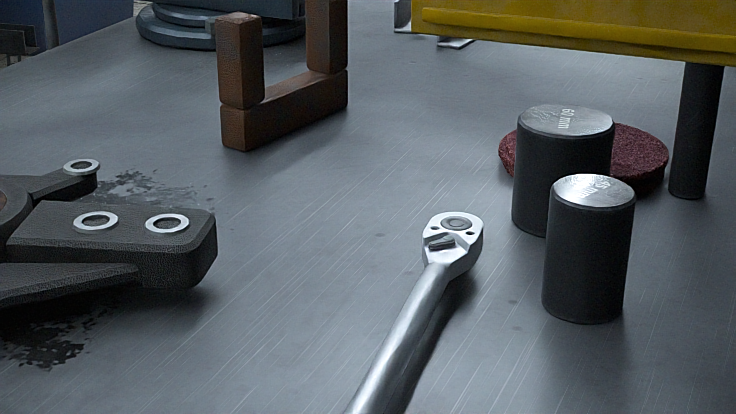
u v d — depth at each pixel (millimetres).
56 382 510
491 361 529
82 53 1006
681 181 706
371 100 888
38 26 3941
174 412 489
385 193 715
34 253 564
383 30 1087
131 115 851
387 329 556
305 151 783
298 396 501
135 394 502
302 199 705
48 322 560
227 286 597
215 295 588
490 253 636
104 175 740
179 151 782
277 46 1032
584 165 631
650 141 760
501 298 587
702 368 525
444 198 708
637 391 507
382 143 799
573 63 988
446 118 850
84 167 666
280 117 801
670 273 615
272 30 1024
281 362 527
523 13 266
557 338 549
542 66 979
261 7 1011
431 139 807
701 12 249
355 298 586
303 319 565
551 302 567
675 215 687
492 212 689
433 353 536
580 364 527
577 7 260
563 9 262
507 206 698
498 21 267
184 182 730
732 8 245
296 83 822
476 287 598
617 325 562
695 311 576
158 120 841
